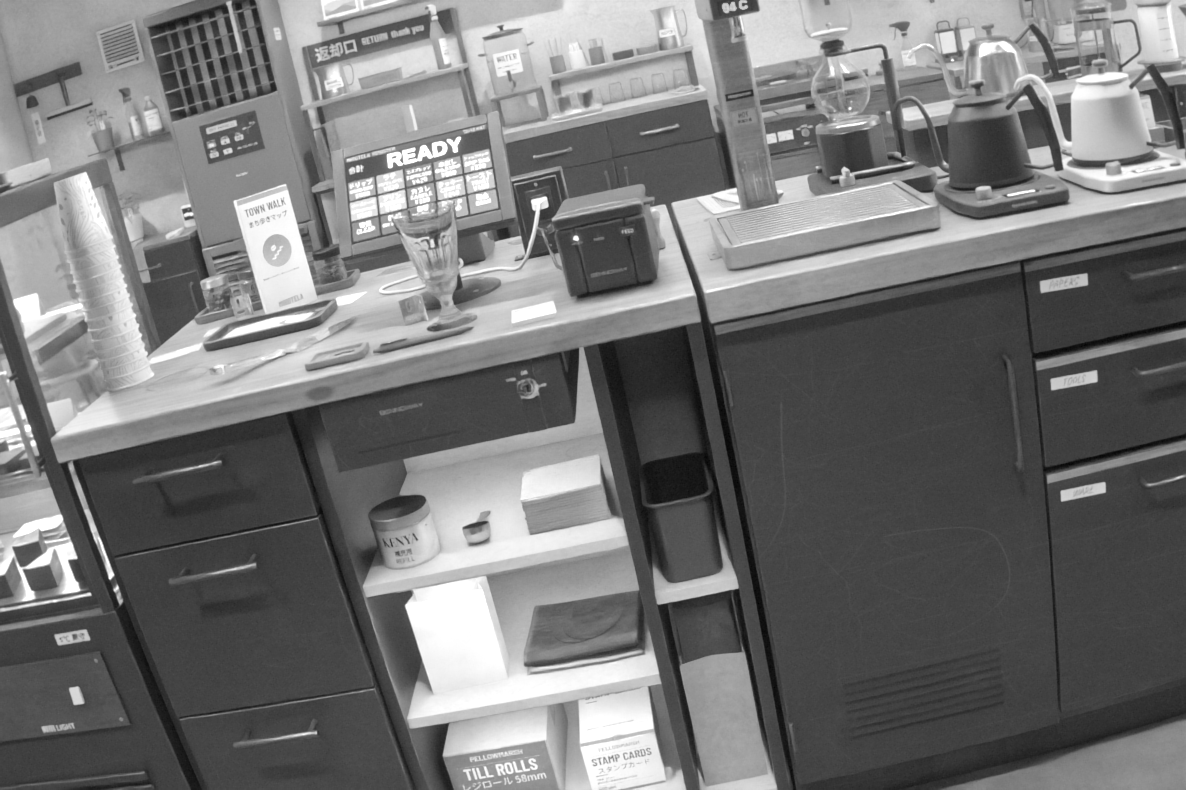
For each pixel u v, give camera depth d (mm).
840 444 1642
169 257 4736
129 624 1745
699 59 4872
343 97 4646
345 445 1623
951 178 1711
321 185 4626
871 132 1900
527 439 2143
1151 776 1748
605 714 1963
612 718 1947
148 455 1643
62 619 1715
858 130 1893
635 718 1932
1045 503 1671
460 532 1851
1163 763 1767
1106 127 1637
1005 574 1705
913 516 1676
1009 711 1779
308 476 1668
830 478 1658
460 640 1832
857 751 1797
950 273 1541
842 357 1604
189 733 1786
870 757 1801
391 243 1746
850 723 1781
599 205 1639
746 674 1814
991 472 1655
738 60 1823
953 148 1687
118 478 1654
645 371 2104
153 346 2067
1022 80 1770
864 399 1622
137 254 4727
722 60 1823
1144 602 1722
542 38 4847
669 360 2098
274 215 2048
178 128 4655
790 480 1658
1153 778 1742
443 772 1947
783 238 1598
